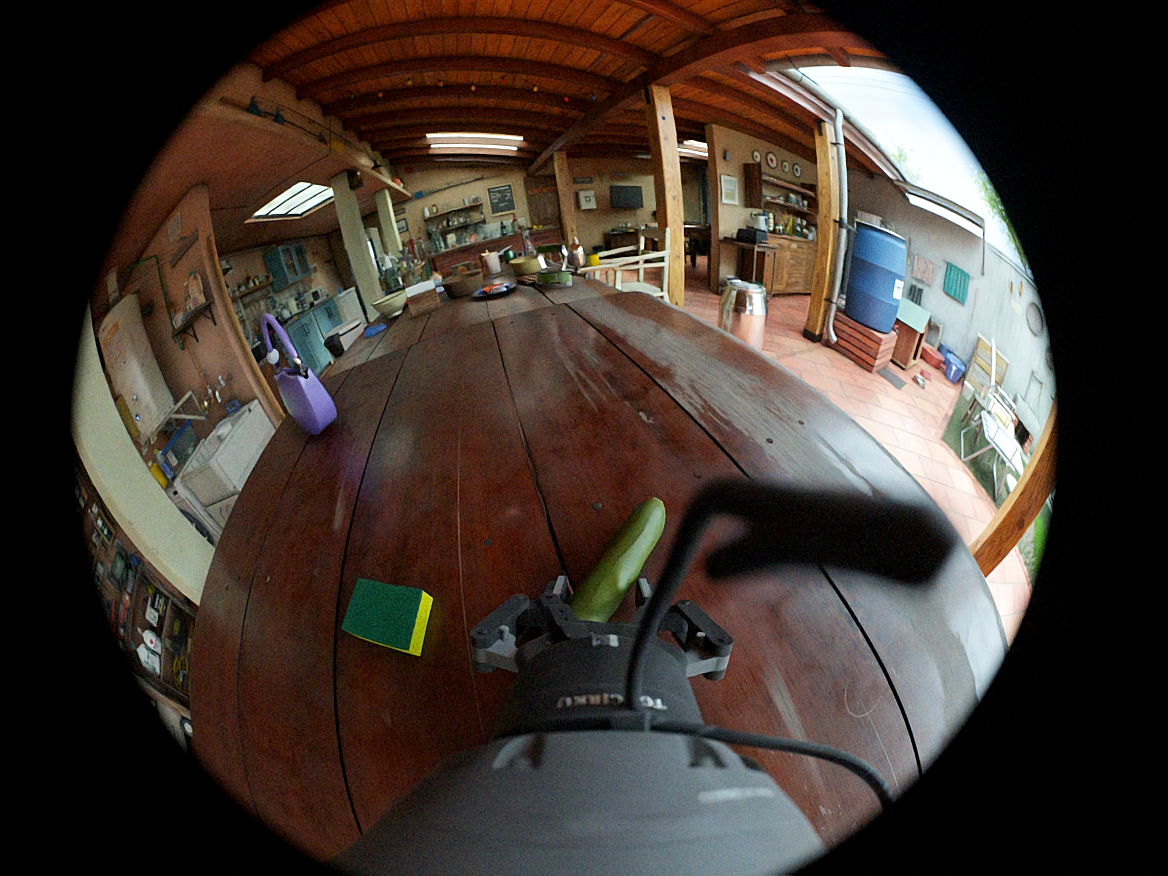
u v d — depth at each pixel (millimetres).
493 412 452
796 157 2252
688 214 6016
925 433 1089
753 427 351
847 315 1838
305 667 164
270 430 1321
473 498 327
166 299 504
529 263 1368
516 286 1218
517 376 530
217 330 880
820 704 106
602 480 325
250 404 1170
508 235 3781
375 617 198
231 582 225
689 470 317
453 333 787
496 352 627
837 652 132
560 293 1006
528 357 585
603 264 1522
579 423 405
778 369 450
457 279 1335
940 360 1527
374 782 89
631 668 61
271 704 115
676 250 1911
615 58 996
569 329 674
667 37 609
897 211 1561
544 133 2793
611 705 59
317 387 418
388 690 165
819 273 1808
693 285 3759
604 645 90
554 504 309
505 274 1524
